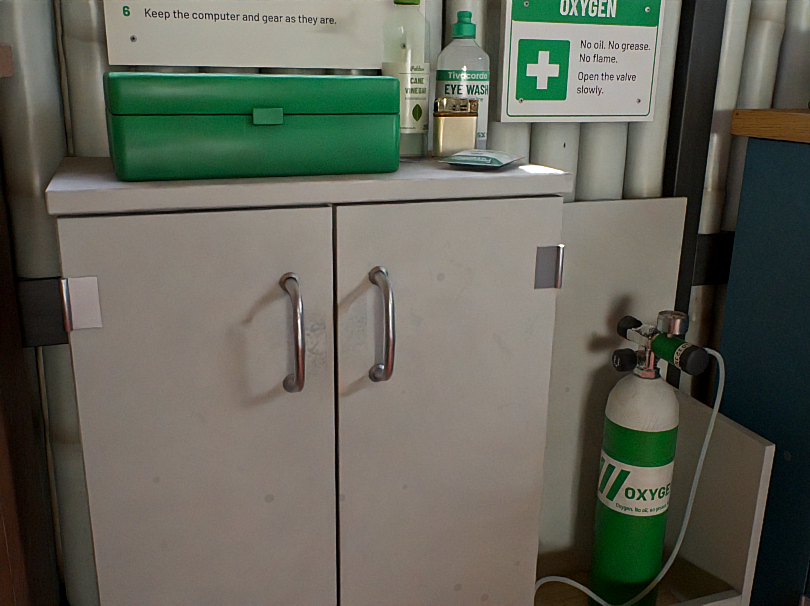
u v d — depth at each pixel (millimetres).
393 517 910
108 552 801
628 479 1191
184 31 940
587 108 1155
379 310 831
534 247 875
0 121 936
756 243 1207
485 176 828
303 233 779
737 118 1206
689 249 1314
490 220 847
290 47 987
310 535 878
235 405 805
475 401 904
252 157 776
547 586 1361
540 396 934
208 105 747
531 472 961
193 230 742
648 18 1149
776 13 1252
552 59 1114
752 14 1262
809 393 1135
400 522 915
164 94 730
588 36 1124
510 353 903
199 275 755
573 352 1261
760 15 1255
